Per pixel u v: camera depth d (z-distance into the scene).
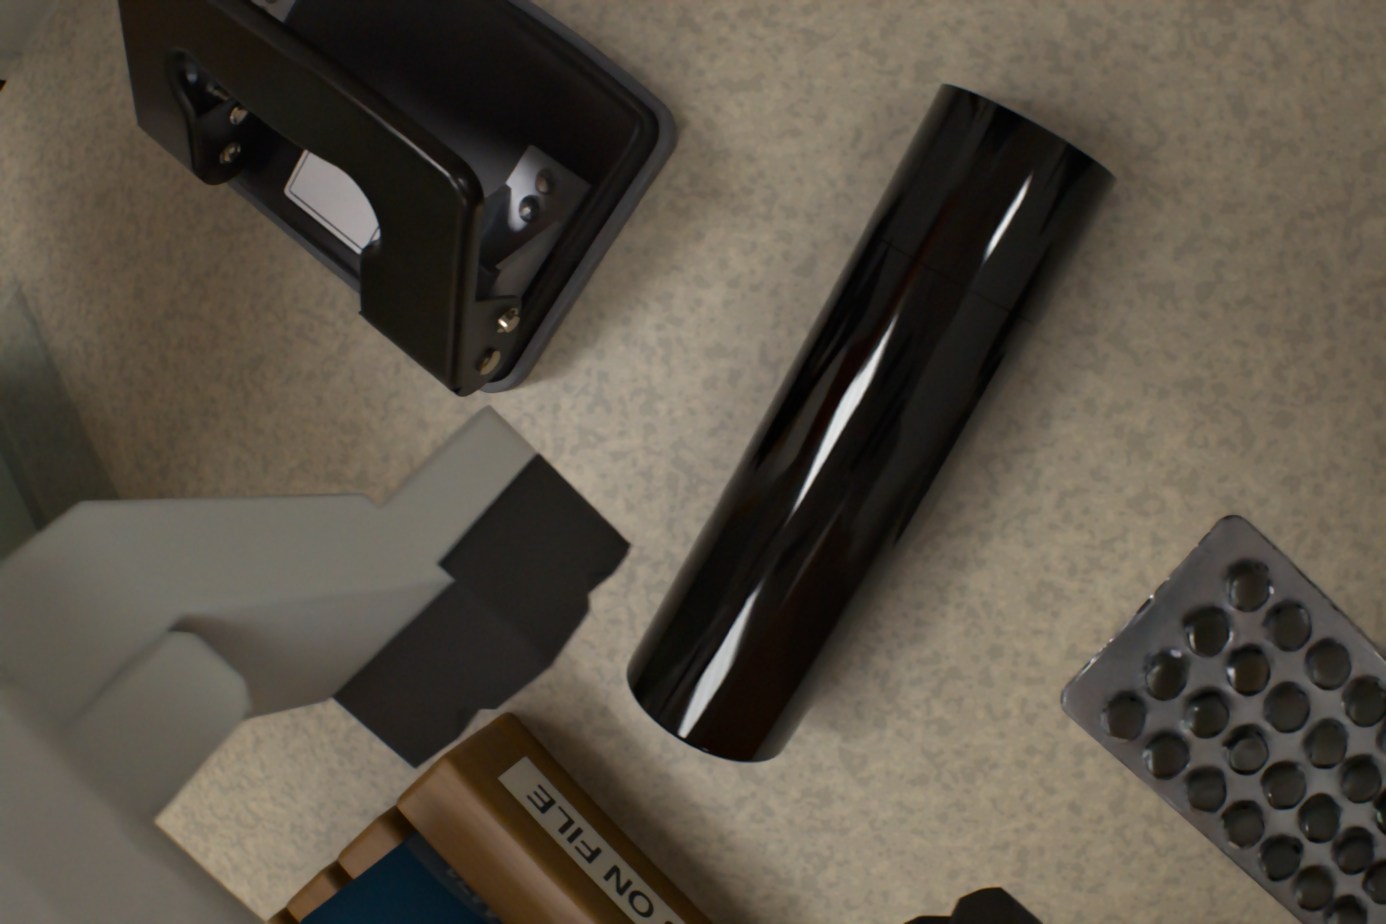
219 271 0.245
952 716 0.205
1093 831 0.199
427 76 0.209
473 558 0.071
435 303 0.185
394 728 0.078
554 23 0.206
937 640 0.204
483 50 0.204
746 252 0.206
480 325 0.193
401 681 0.075
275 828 0.264
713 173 0.205
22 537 0.267
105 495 0.267
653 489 0.218
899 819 0.211
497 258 0.207
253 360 0.245
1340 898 0.183
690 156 0.206
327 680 0.074
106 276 0.258
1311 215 0.172
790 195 0.201
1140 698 0.192
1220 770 0.189
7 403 0.278
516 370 0.218
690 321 0.211
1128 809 0.196
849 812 0.214
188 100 0.201
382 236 0.182
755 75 0.200
